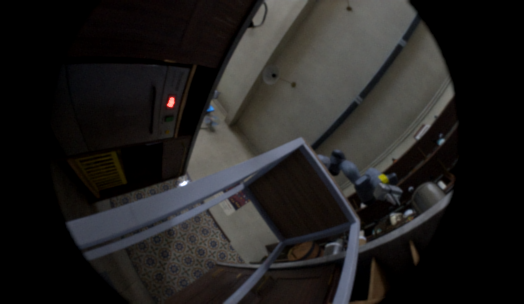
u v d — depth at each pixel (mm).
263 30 2577
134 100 421
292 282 392
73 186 355
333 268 328
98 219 66
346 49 1678
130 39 258
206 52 505
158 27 292
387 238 244
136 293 411
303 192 489
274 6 2259
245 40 2941
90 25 136
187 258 1117
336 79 1911
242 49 3048
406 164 815
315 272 371
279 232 587
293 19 1898
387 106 1455
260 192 634
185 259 1097
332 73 1931
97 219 65
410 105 1197
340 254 359
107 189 650
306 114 2369
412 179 578
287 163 520
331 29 1730
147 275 738
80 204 372
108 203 917
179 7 282
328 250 469
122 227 78
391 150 1428
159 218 112
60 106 181
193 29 374
